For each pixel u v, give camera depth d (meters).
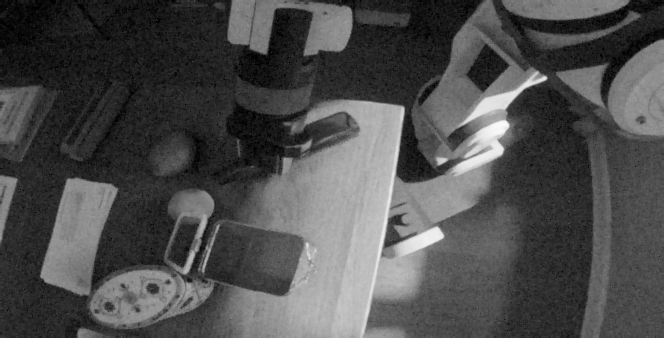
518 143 1.184
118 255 0.498
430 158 1.040
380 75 1.537
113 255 0.497
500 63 0.553
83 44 1.701
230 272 0.462
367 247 0.507
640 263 0.898
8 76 1.636
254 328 0.453
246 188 0.548
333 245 0.509
